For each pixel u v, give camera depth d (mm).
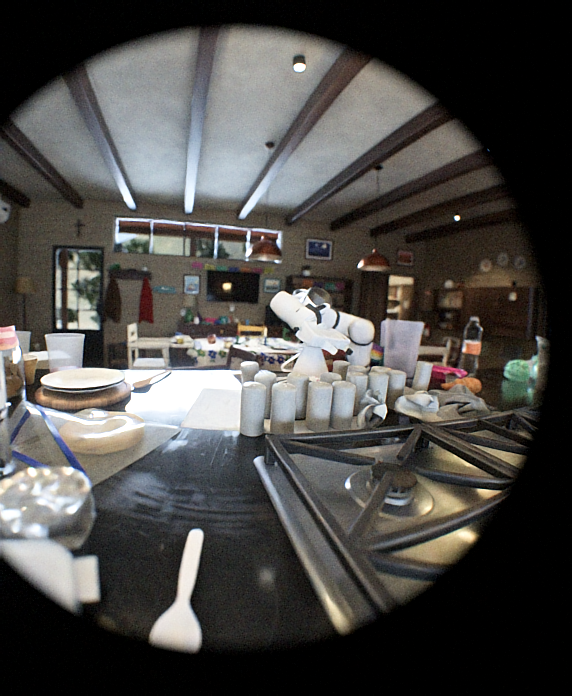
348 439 420
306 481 295
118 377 699
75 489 219
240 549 253
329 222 5202
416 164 2777
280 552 250
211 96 2039
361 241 5371
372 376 625
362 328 1240
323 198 3699
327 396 518
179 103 2129
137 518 286
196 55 1574
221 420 567
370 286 5258
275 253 2711
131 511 296
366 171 2825
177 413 594
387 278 5485
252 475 382
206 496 332
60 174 3415
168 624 168
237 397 718
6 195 3610
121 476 360
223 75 1796
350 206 4294
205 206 4707
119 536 257
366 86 1751
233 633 167
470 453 346
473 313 4346
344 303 5411
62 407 565
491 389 860
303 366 876
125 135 2599
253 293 5025
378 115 2079
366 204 4099
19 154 2515
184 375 921
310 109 1968
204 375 933
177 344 2589
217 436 497
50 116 2156
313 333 750
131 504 307
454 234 4957
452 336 5063
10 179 3408
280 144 2657
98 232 4499
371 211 4011
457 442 386
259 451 450
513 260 3789
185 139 2693
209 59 1482
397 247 5537
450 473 301
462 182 2957
